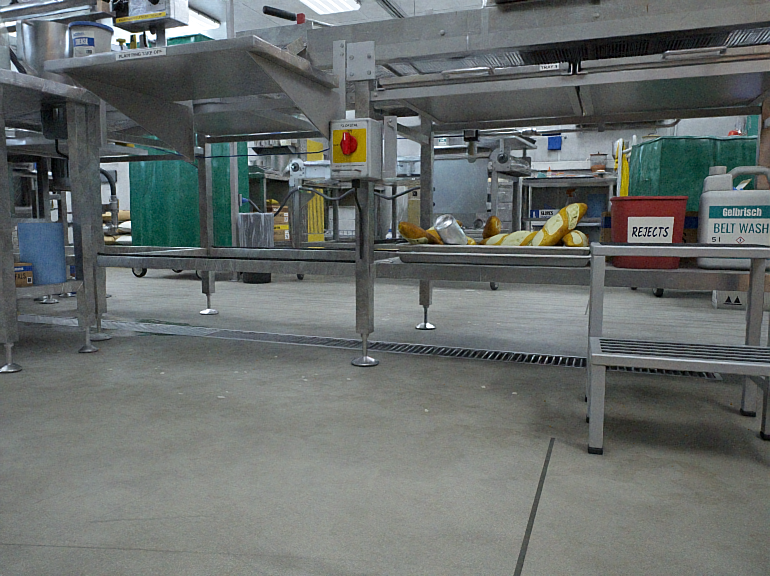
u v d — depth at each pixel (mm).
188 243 4471
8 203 1758
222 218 4571
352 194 8427
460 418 1378
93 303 2063
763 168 1575
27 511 936
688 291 3845
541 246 1694
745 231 1558
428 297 2488
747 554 819
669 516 923
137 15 1931
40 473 1077
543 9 1588
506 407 1460
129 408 1448
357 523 901
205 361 1929
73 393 1572
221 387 1630
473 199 3862
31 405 1470
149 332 2423
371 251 1860
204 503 964
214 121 2383
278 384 1661
